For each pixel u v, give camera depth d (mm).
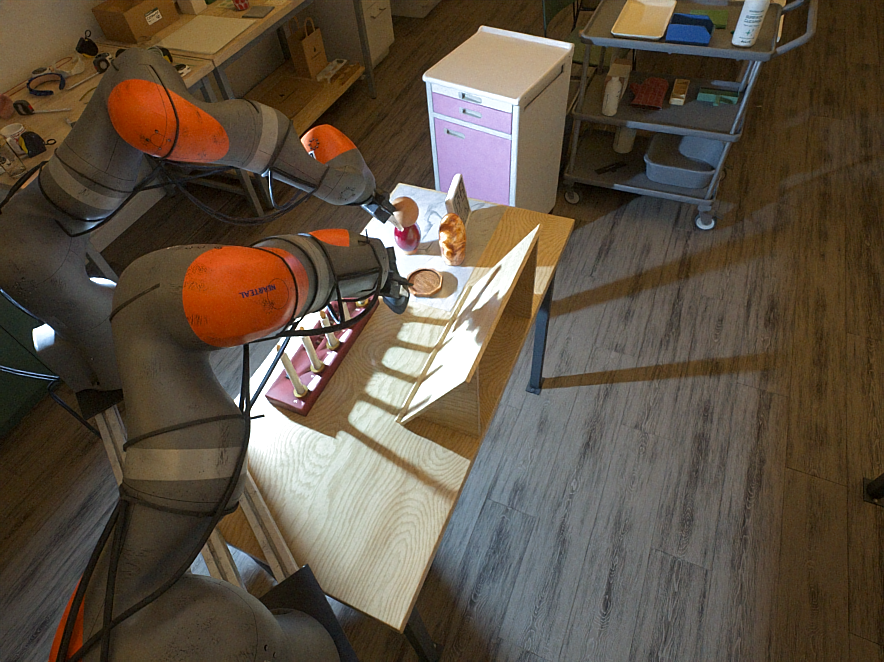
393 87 3991
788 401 2131
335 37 3929
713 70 3727
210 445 614
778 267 2567
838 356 2237
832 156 3039
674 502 1926
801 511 1870
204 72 2453
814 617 1673
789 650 1626
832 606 1687
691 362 2282
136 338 643
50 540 2049
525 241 1237
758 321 2383
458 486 1145
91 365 1284
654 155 2911
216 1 2925
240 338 648
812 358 2242
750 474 1965
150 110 898
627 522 1898
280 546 1060
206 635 577
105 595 564
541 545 1875
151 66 930
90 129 982
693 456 2026
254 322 638
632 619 1712
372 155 3463
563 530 1900
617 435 2108
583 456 2064
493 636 1717
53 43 2598
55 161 989
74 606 567
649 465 2019
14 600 1924
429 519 1107
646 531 1873
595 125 3445
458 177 1584
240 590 652
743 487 1938
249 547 1105
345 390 1323
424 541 1080
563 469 2039
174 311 625
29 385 2339
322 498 1156
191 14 2839
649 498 1943
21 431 2372
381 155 3454
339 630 953
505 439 2138
